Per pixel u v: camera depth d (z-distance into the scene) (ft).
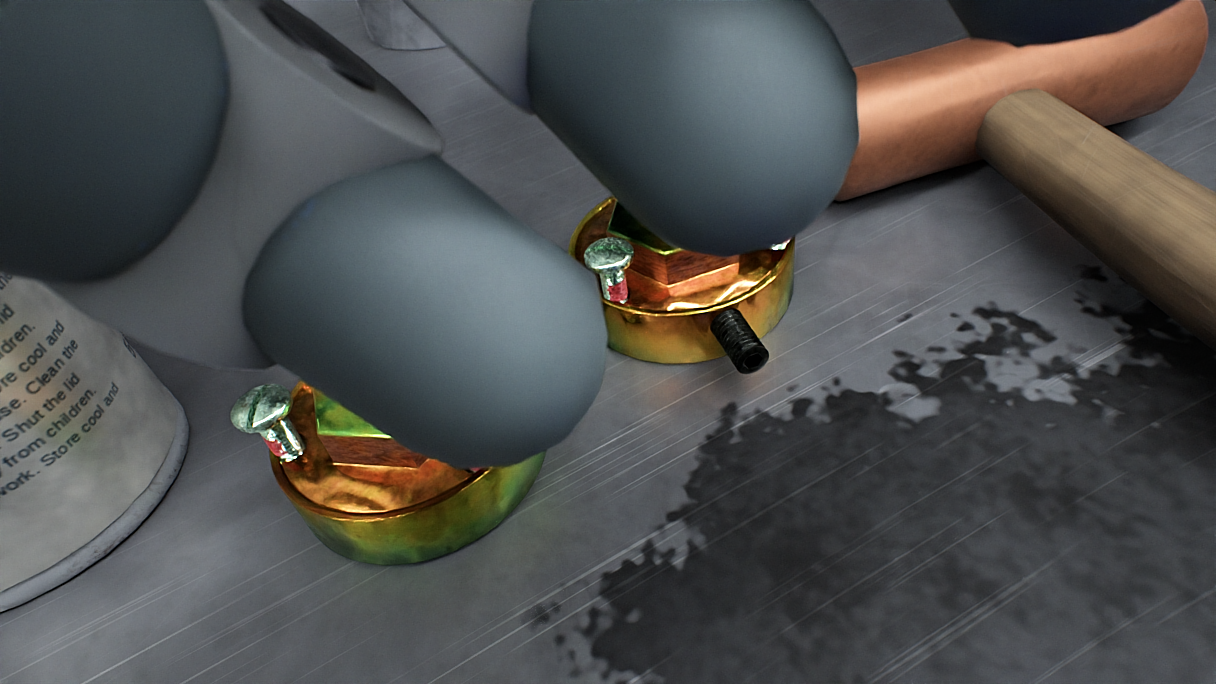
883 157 0.685
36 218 0.169
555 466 0.579
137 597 0.555
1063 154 0.623
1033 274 0.648
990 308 0.626
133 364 0.603
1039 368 0.578
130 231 0.180
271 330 0.210
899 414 0.568
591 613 0.493
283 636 0.516
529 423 0.222
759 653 0.461
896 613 0.467
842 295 0.663
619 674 0.466
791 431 0.569
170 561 0.572
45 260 0.180
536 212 0.816
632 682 0.462
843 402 0.581
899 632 0.459
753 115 0.213
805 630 0.467
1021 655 0.443
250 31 0.182
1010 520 0.498
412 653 0.494
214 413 0.672
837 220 0.734
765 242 0.242
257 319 0.209
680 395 0.610
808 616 0.472
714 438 0.574
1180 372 0.560
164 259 0.197
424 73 1.088
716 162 0.217
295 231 0.198
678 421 0.592
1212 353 0.568
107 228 0.177
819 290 0.671
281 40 0.196
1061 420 0.545
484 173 0.884
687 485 0.548
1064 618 0.454
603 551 0.524
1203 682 0.428
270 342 0.213
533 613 0.500
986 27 0.210
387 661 0.493
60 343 0.528
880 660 0.450
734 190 0.222
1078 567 0.473
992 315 0.620
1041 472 0.519
